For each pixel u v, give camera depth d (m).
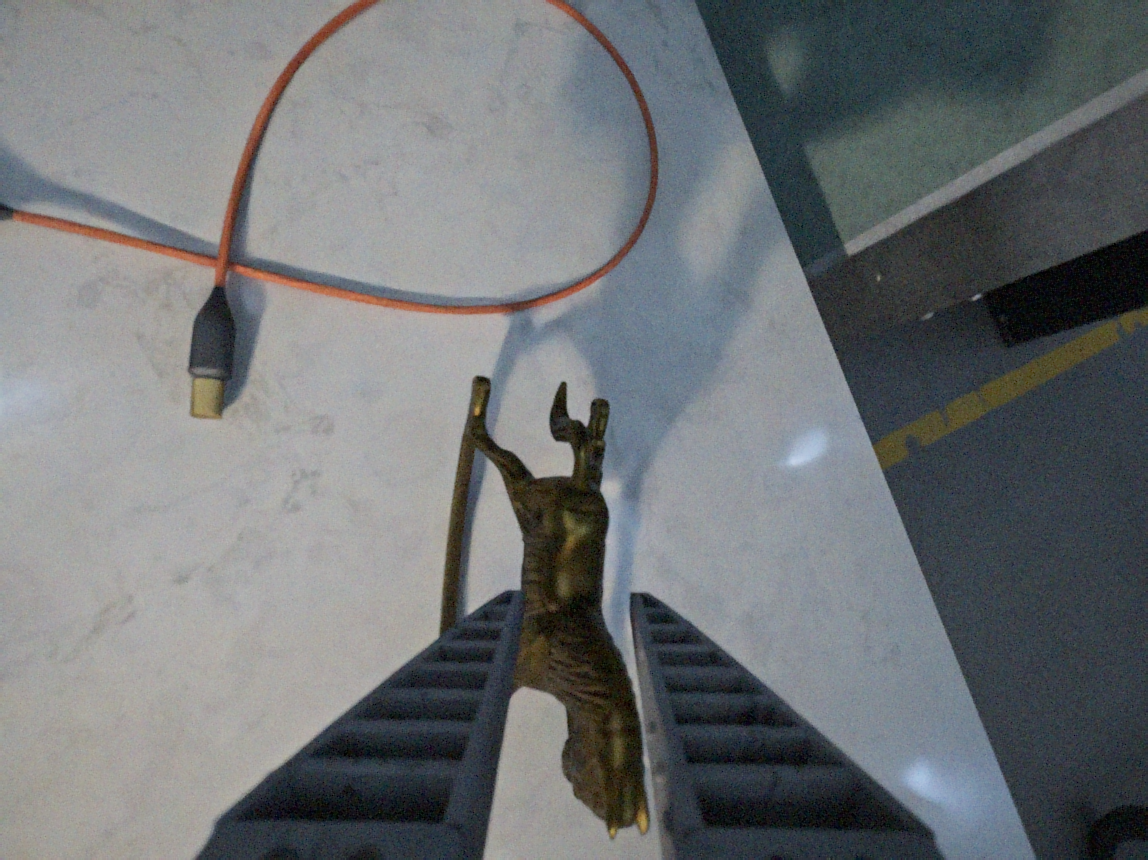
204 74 0.195
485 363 0.216
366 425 0.196
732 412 0.257
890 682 0.264
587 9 0.265
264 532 0.178
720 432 0.252
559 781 0.199
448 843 0.069
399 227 0.212
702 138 0.279
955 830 0.264
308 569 0.181
